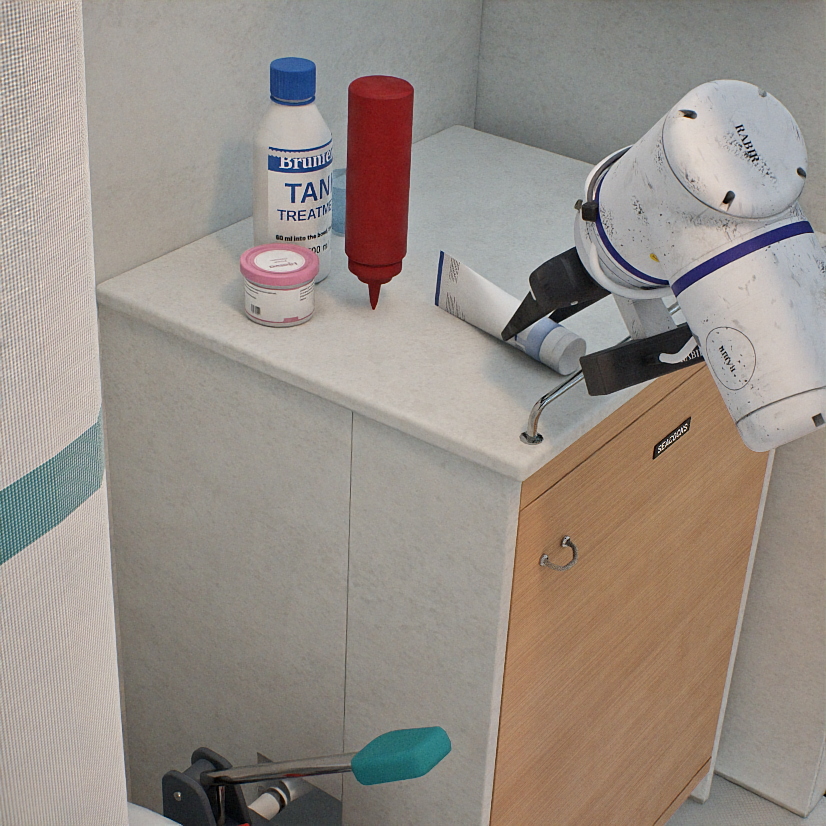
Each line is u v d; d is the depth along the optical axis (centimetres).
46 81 32.9
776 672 192.0
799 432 99.2
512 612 129.8
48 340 35.3
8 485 35.5
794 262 99.6
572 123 178.3
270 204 139.3
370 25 163.2
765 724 196.4
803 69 159.0
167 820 130.5
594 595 143.8
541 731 144.6
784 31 158.6
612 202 107.1
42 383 35.6
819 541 180.6
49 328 35.2
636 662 159.8
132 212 143.4
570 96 177.0
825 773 198.9
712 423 153.9
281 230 140.2
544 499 127.3
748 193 98.9
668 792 185.2
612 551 143.7
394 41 167.6
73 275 35.6
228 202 154.1
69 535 38.2
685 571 162.6
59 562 38.1
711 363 102.9
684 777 188.6
